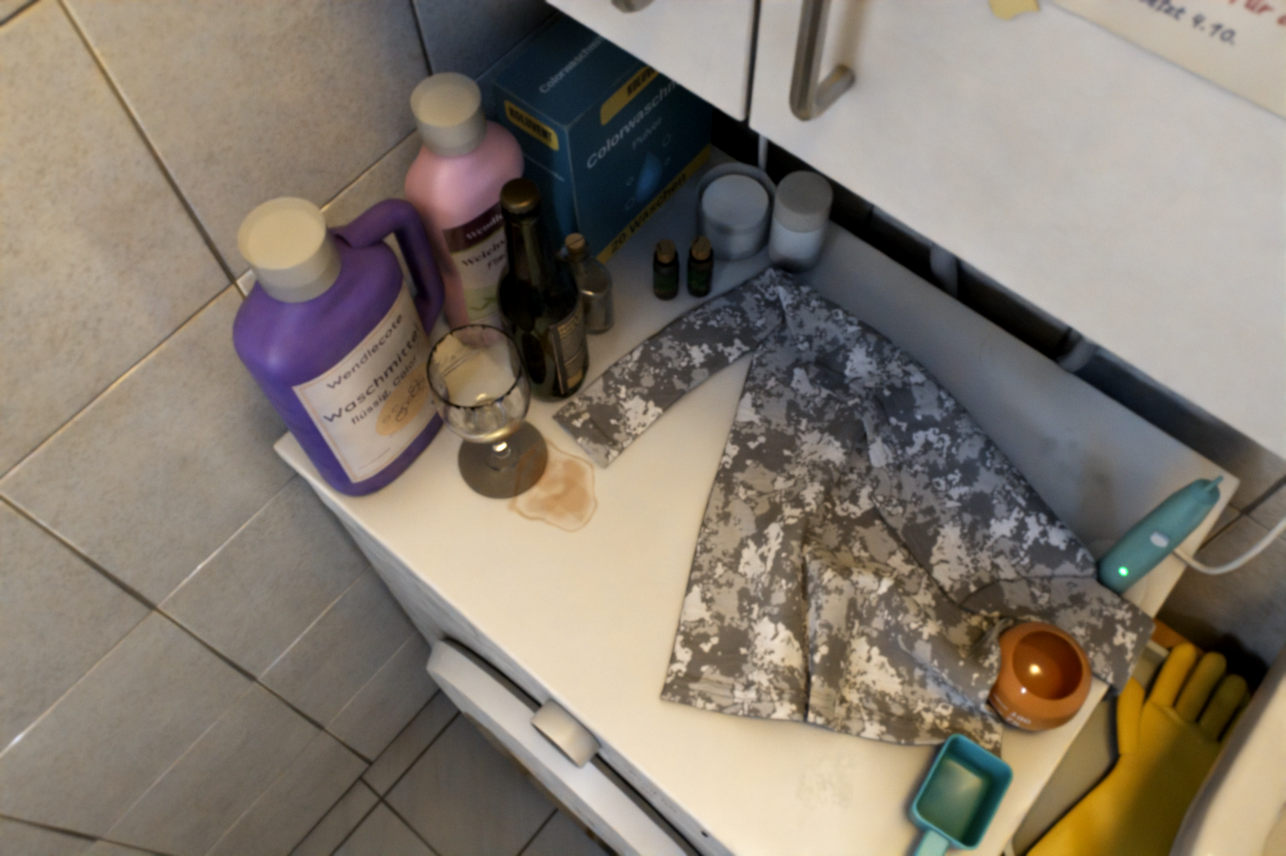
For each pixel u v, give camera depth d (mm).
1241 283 340
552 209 861
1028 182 371
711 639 779
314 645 1189
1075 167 352
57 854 1014
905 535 806
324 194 770
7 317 618
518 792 1552
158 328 718
